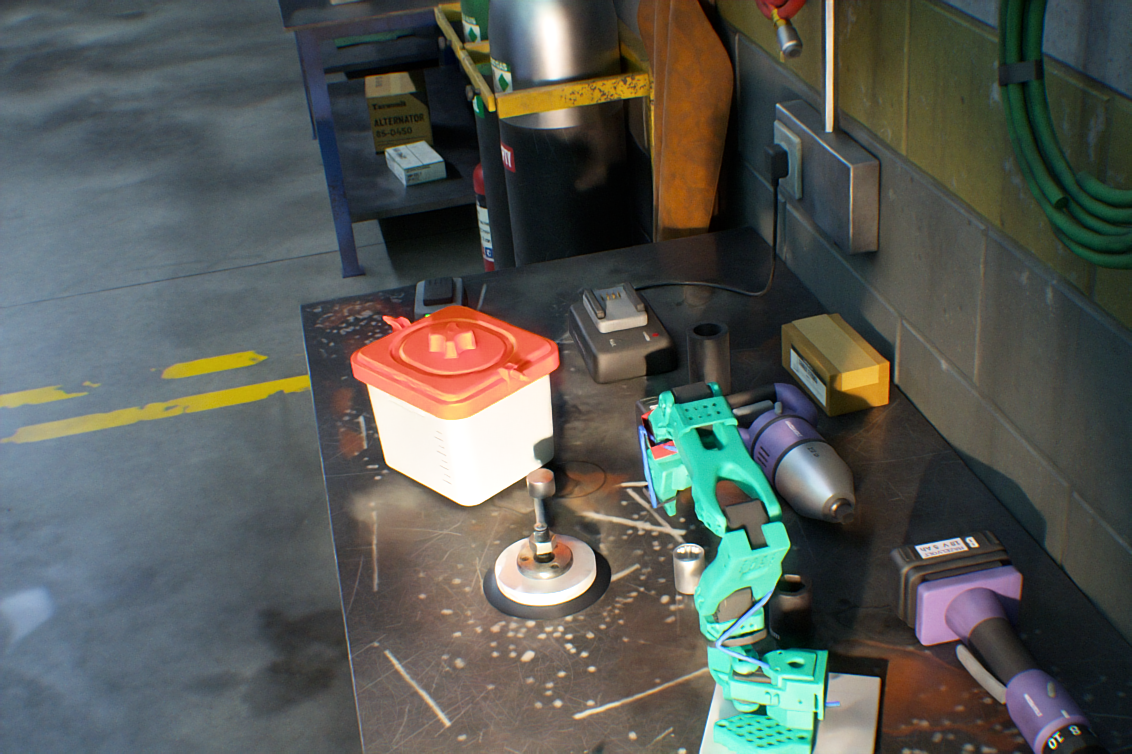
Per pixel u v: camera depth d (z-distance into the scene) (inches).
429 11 160.03
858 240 68.73
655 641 55.01
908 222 65.41
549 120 103.72
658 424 48.80
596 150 105.63
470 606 57.87
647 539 60.86
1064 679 51.30
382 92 184.20
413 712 52.66
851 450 65.58
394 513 64.21
